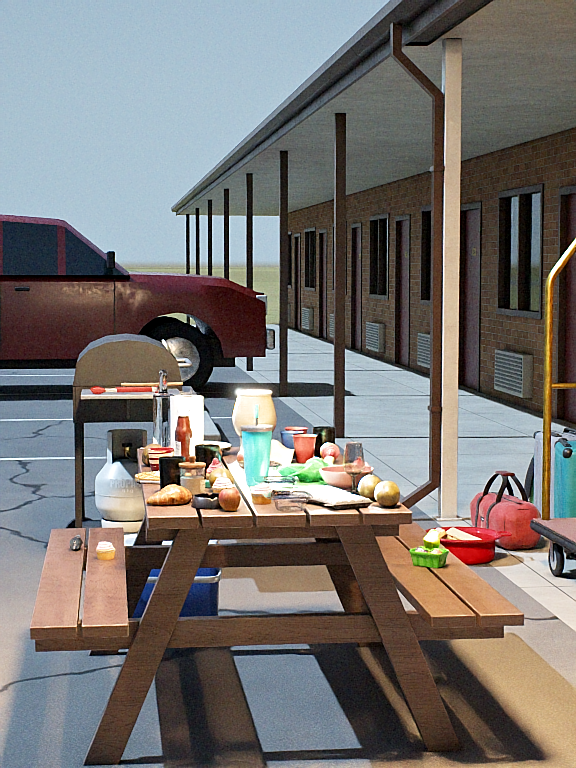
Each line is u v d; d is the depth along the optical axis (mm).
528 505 7268
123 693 4148
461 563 4814
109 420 6555
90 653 5316
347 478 4383
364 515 4046
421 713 4257
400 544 5140
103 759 4156
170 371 6571
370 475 4255
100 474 6954
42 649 4149
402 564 4796
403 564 4796
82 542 5049
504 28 7623
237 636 4213
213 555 5301
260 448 4496
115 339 6714
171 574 4138
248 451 4504
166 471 4362
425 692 4254
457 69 7963
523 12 7144
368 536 4197
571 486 7023
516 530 7227
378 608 4217
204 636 4202
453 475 8138
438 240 8034
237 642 4215
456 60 7958
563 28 7624
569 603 6152
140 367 6553
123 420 6563
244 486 4524
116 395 6252
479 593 4373
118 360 6539
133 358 6546
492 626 4118
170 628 4150
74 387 6525
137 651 4144
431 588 4440
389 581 4215
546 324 6683
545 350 6694
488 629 4301
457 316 8070
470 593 4373
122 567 4743
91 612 4128
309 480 4563
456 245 8038
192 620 4194
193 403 4967
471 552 6916
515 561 7024
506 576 6684
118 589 4421
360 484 4241
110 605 4213
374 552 4203
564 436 7534
